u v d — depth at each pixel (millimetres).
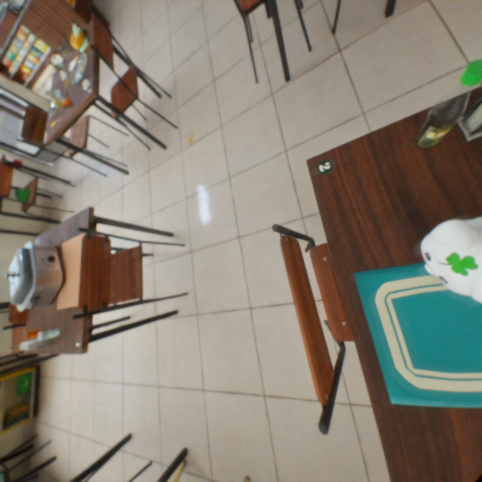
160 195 2003
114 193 2426
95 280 1023
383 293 441
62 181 2974
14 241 2879
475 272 301
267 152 1474
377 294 446
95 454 1894
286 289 1258
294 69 1467
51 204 3308
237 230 1500
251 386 1276
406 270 429
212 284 1538
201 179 1761
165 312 1577
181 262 1730
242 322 1370
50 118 1724
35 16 2633
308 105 1372
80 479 1335
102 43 1415
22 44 2972
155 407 1628
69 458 2082
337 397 1052
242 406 1286
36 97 3580
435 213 421
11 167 2380
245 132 1600
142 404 1701
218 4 1994
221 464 1297
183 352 1575
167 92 2198
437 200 423
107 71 3017
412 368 402
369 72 1214
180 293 1682
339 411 1039
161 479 1216
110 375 1956
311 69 1402
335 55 1333
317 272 779
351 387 1029
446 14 1061
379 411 418
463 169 410
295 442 1114
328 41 1371
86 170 2877
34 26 2729
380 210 469
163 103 2205
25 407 2453
